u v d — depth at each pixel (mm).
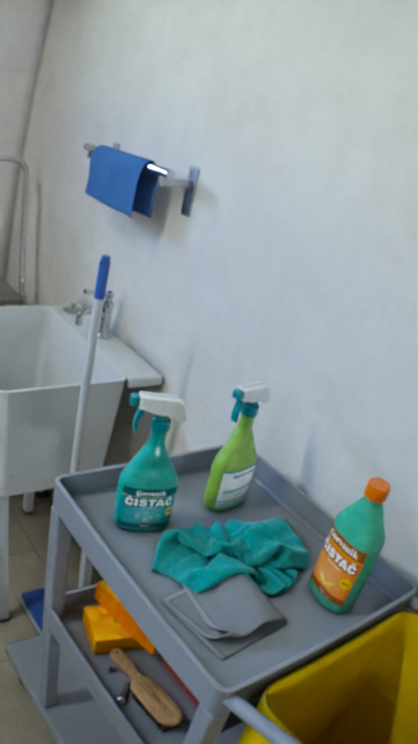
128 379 1641
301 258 1259
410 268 1045
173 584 980
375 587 1063
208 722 761
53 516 1116
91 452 1688
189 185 1527
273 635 912
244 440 1149
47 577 1187
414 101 985
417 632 948
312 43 1156
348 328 1176
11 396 1439
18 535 2190
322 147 1177
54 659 1290
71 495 1132
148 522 1079
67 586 2013
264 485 1308
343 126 1126
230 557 1009
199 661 773
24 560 2076
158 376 1693
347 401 1193
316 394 1259
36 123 2346
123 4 1747
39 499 2420
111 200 1638
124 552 1027
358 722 1059
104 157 1659
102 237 1935
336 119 1138
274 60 1252
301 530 1191
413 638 955
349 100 1104
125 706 1068
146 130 1686
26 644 1551
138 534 1080
